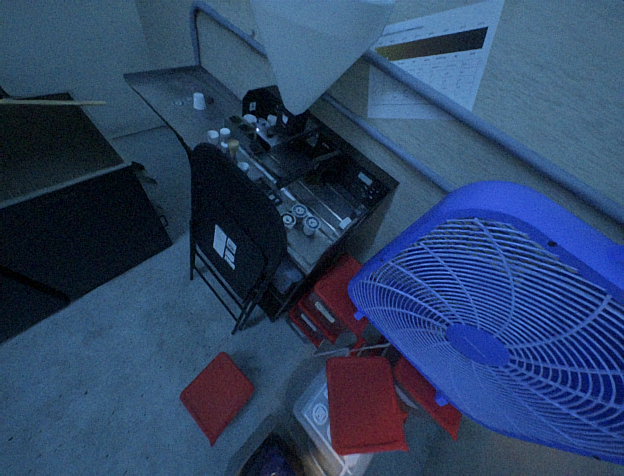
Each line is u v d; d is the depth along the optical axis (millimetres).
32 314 988
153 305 1208
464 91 516
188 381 1071
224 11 890
